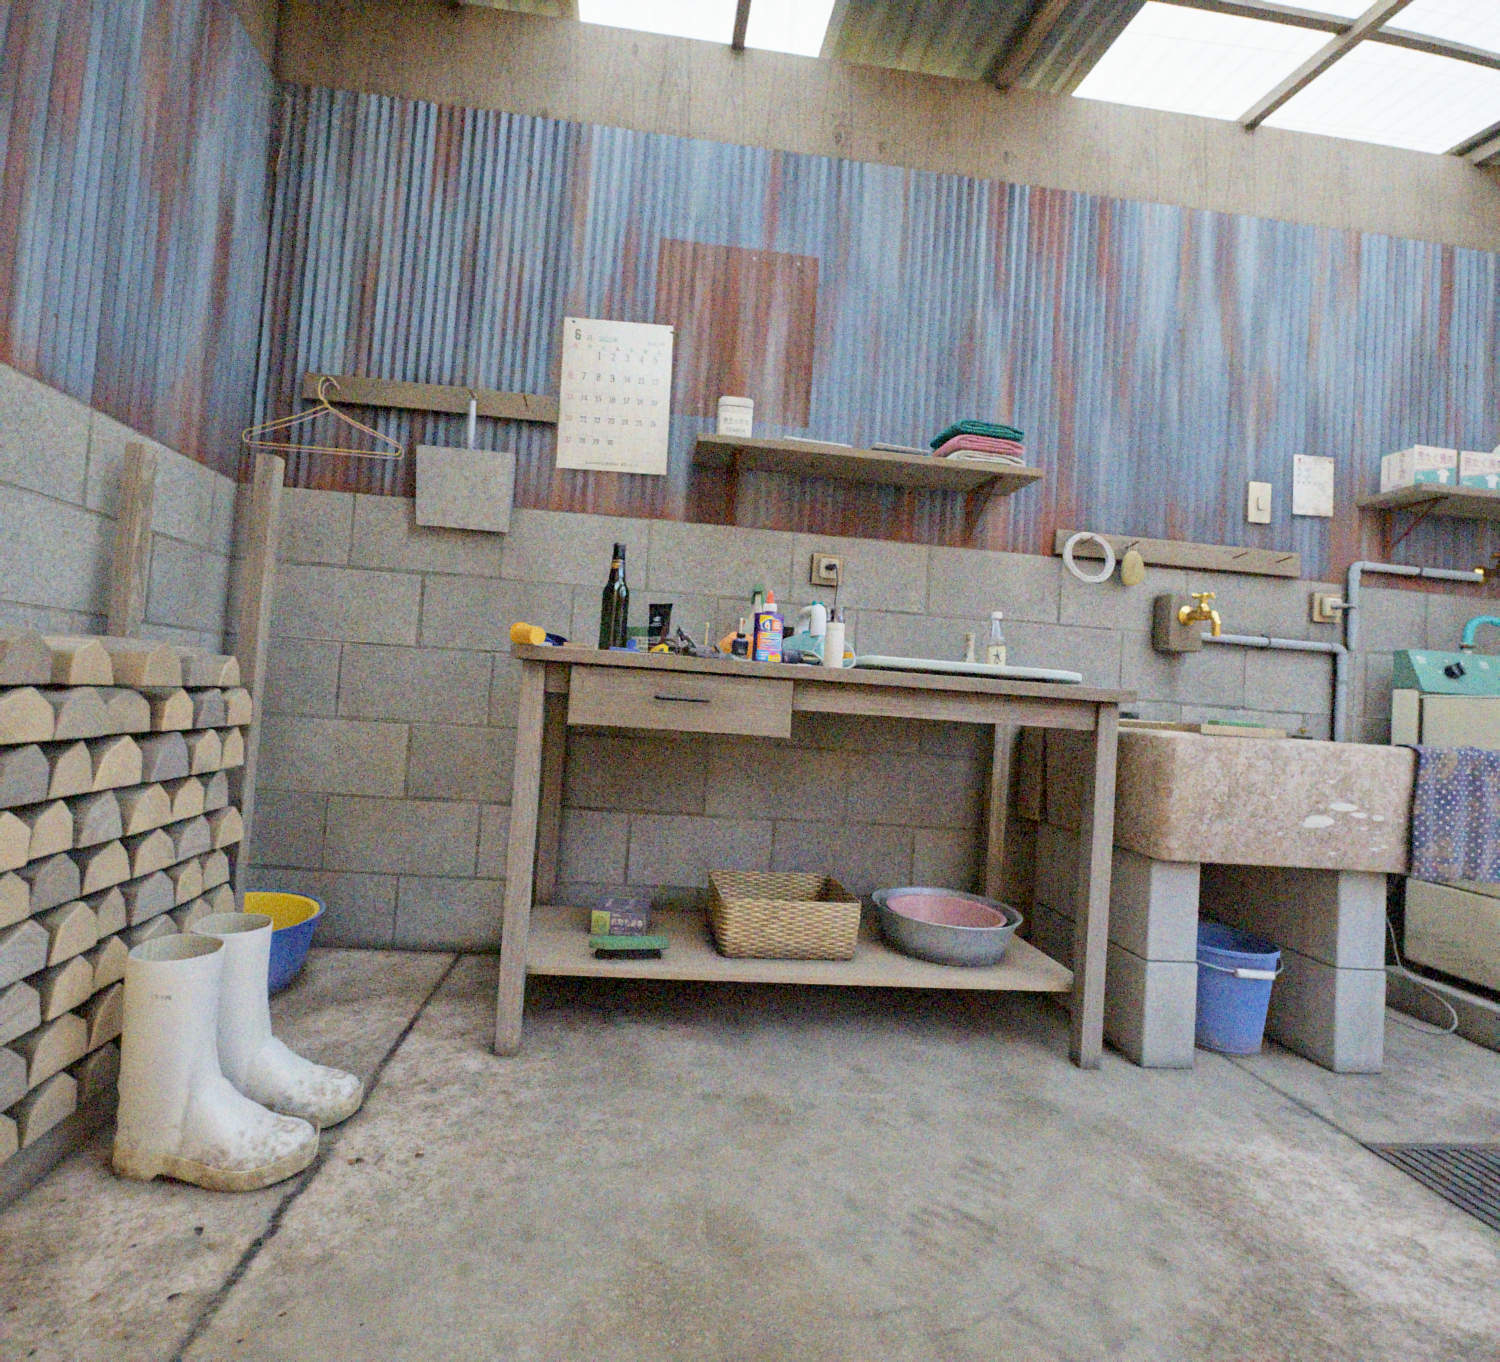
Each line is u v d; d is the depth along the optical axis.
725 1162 1.119
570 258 1.984
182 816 1.217
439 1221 0.956
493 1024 1.518
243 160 1.813
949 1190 1.089
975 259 2.098
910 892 1.893
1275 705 2.135
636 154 2.010
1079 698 1.489
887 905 1.745
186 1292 0.823
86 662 0.992
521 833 1.407
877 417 2.051
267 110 1.893
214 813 1.349
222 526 1.830
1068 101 2.145
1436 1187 1.173
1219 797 1.494
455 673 1.922
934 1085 1.395
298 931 1.593
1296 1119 1.362
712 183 2.029
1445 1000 1.846
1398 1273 0.981
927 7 1.937
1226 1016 1.600
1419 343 2.216
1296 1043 1.650
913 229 2.084
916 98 2.101
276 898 1.793
